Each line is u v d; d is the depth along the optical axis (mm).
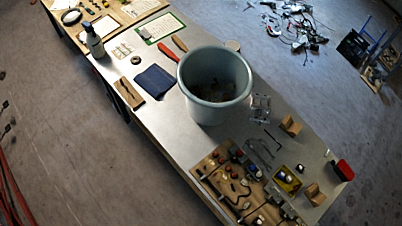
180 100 1185
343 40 2370
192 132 1136
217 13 2490
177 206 1884
